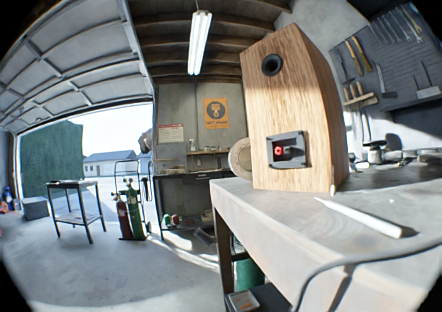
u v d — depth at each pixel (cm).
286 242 12.9
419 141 32.2
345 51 69.7
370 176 26.6
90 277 79.1
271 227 15.7
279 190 29.9
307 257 9.7
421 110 27.4
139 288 88.6
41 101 124.7
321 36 87.1
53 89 120.6
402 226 5.5
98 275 87.3
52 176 463.5
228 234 57.6
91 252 123.1
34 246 65.4
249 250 22.6
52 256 75.2
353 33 56.7
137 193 211.0
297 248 11.2
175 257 150.2
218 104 273.7
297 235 11.2
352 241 7.5
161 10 110.9
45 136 409.3
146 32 141.4
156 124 249.4
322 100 22.0
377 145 41.4
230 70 259.0
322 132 22.6
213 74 270.5
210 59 209.9
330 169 21.7
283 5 104.6
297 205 18.7
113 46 109.5
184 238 202.1
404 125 41.6
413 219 5.2
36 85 83.8
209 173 211.3
